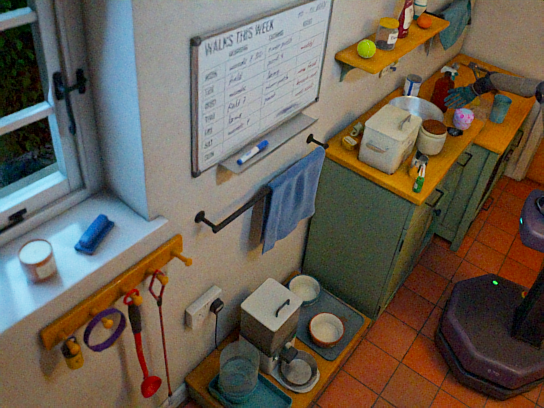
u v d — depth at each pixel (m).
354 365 2.091
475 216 2.835
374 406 1.941
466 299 2.159
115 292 1.232
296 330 1.912
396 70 2.371
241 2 1.211
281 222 1.756
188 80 1.168
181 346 1.701
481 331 2.020
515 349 1.958
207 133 1.300
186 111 1.209
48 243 1.070
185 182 1.326
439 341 2.148
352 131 2.061
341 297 2.277
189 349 1.764
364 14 1.819
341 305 2.199
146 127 1.114
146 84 1.059
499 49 3.134
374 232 1.980
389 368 2.095
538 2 2.876
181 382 1.825
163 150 1.196
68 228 1.202
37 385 1.143
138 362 1.502
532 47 3.001
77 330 1.192
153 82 1.075
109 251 1.160
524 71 3.089
